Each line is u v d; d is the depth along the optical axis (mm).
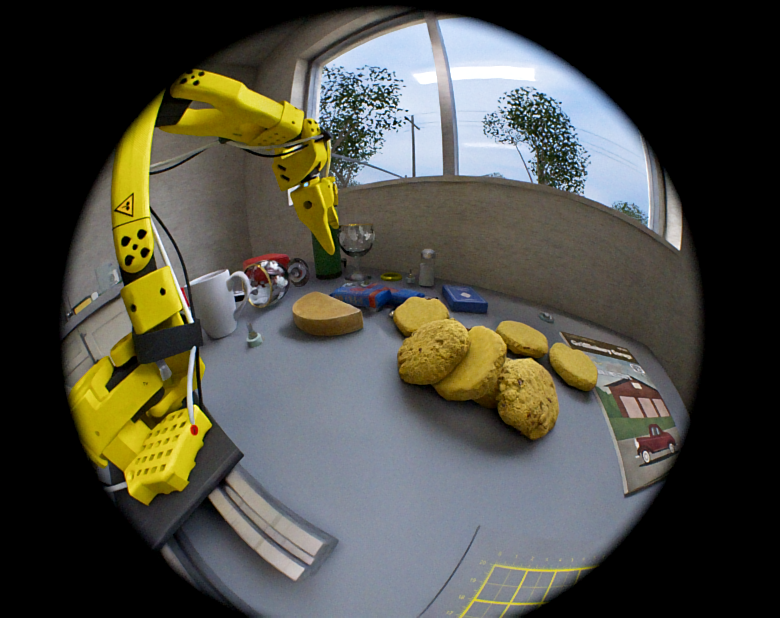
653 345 155
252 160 777
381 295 297
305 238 786
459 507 76
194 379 86
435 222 460
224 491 56
